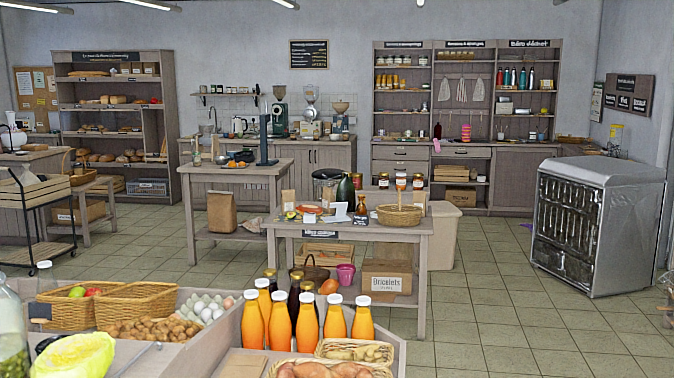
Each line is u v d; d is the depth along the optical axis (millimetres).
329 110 6590
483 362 3180
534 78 5999
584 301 3990
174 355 1411
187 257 4941
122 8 6692
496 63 5938
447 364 3161
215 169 4470
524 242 5313
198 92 6788
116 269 4658
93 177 5456
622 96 5128
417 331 3436
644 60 4755
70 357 1241
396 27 6254
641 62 4817
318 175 5015
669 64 4286
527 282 4341
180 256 4968
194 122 6887
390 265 3647
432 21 6180
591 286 4026
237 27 6531
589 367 3123
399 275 3522
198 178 4558
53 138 6818
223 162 4661
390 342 1786
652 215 4010
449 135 6408
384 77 6273
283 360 1631
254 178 4483
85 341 1305
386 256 4096
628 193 3891
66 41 6900
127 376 1317
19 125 7123
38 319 1814
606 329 3568
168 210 6545
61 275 4530
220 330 1762
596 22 5926
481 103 6271
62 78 6616
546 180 4417
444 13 6141
